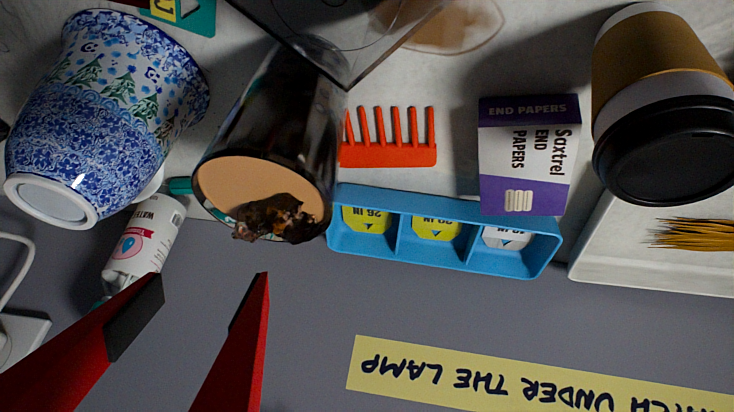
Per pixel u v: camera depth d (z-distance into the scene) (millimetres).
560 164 330
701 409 398
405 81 331
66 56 306
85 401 414
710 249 407
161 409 408
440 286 471
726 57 280
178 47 332
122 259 425
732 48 275
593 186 387
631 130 208
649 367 420
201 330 450
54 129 275
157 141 321
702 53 221
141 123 307
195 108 364
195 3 307
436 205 414
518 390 410
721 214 384
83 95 288
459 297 463
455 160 388
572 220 427
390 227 475
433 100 341
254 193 264
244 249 501
